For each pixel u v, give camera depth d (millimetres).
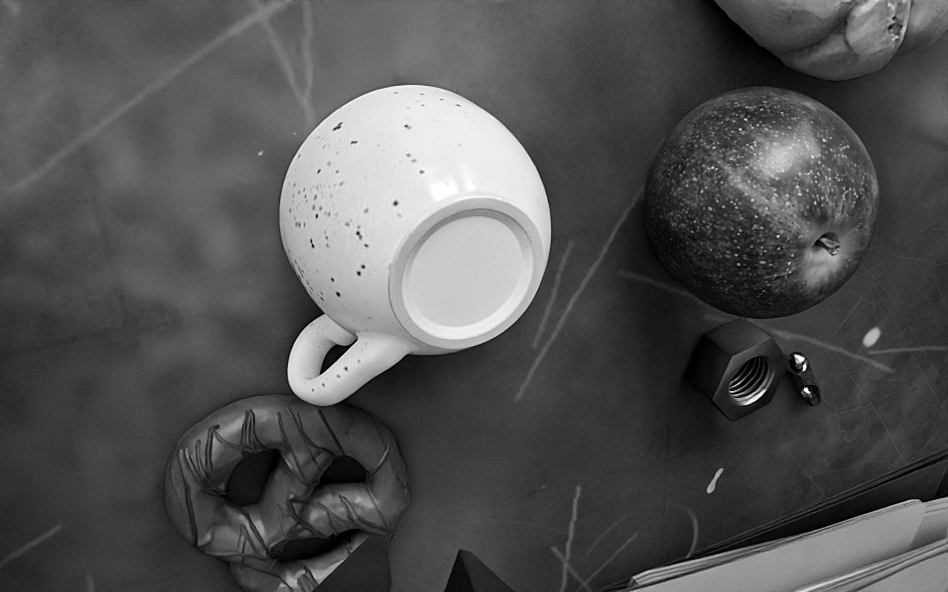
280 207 211
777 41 226
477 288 195
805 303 226
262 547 240
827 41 226
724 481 344
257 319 225
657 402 305
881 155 297
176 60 187
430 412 263
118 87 184
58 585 235
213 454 221
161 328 215
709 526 355
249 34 191
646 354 291
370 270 185
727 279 219
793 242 210
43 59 175
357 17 200
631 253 268
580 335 275
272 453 246
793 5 212
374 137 190
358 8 199
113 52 180
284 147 207
